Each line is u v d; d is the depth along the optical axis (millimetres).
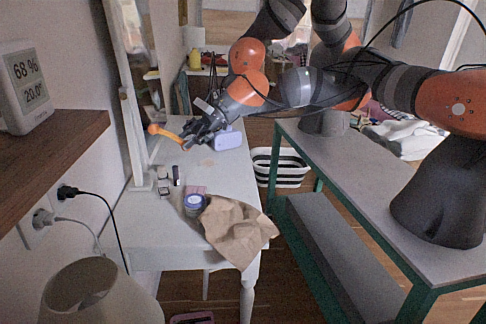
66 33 579
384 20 4260
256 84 913
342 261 1226
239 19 3681
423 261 675
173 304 1340
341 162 1115
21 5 448
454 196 688
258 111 1031
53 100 534
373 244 1767
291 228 1545
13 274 431
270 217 1877
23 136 274
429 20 3347
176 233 741
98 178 734
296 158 2452
